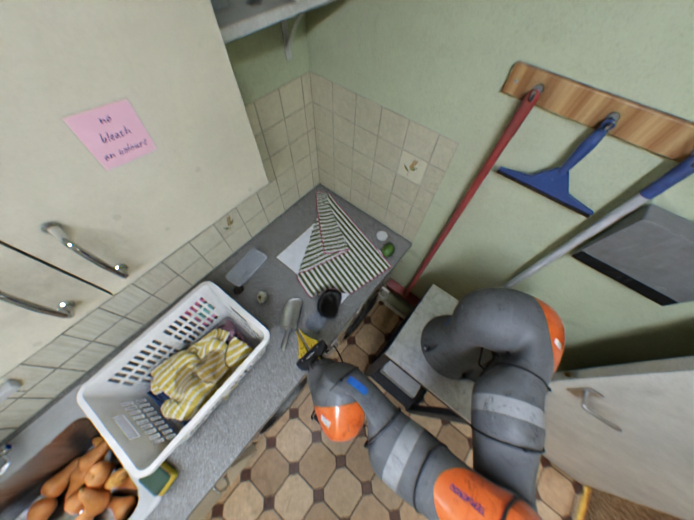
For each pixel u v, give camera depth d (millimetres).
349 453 1556
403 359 951
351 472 1512
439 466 471
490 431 501
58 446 853
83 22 276
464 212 924
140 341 783
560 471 1551
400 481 489
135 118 357
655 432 788
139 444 697
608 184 601
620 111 498
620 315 809
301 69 903
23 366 737
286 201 1275
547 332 576
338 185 1318
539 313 592
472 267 1095
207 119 436
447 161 828
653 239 564
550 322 590
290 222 1279
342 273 1149
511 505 400
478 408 537
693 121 461
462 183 848
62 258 386
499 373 554
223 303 934
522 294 629
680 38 413
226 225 1047
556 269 843
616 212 581
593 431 1009
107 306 836
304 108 1018
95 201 377
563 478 1535
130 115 351
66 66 284
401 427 543
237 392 906
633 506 1484
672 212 563
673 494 975
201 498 766
